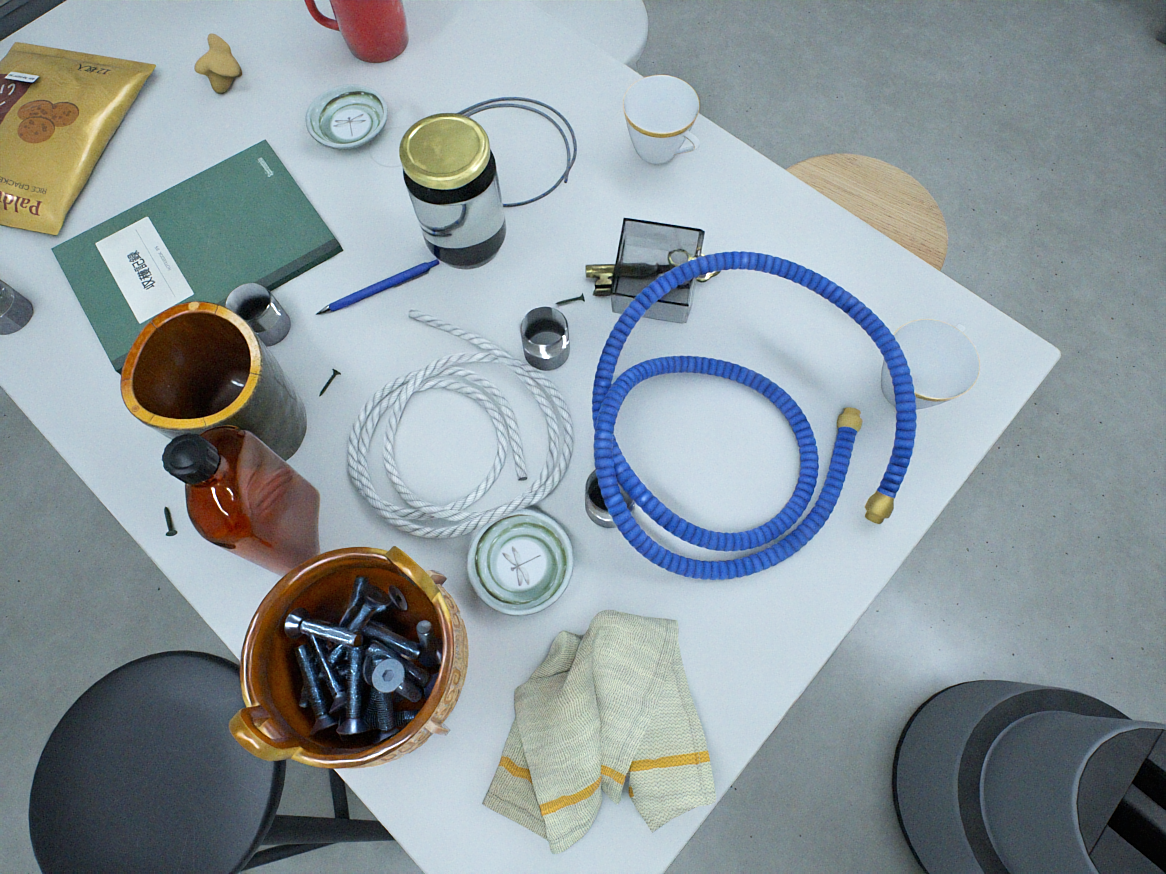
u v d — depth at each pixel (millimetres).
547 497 700
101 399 746
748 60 1898
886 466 706
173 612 1400
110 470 718
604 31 1312
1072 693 1137
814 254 796
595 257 800
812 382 740
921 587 1394
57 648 1379
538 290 785
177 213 820
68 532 1462
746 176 837
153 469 717
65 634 1389
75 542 1454
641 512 693
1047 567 1404
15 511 1480
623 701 596
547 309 724
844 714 1314
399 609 584
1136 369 1555
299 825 963
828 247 799
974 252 1670
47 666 1367
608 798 604
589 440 721
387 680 526
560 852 569
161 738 889
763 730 621
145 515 700
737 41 1924
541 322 747
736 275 788
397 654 554
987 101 1834
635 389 740
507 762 604
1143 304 1613
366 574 600
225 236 807
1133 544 1418
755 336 760
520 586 661
